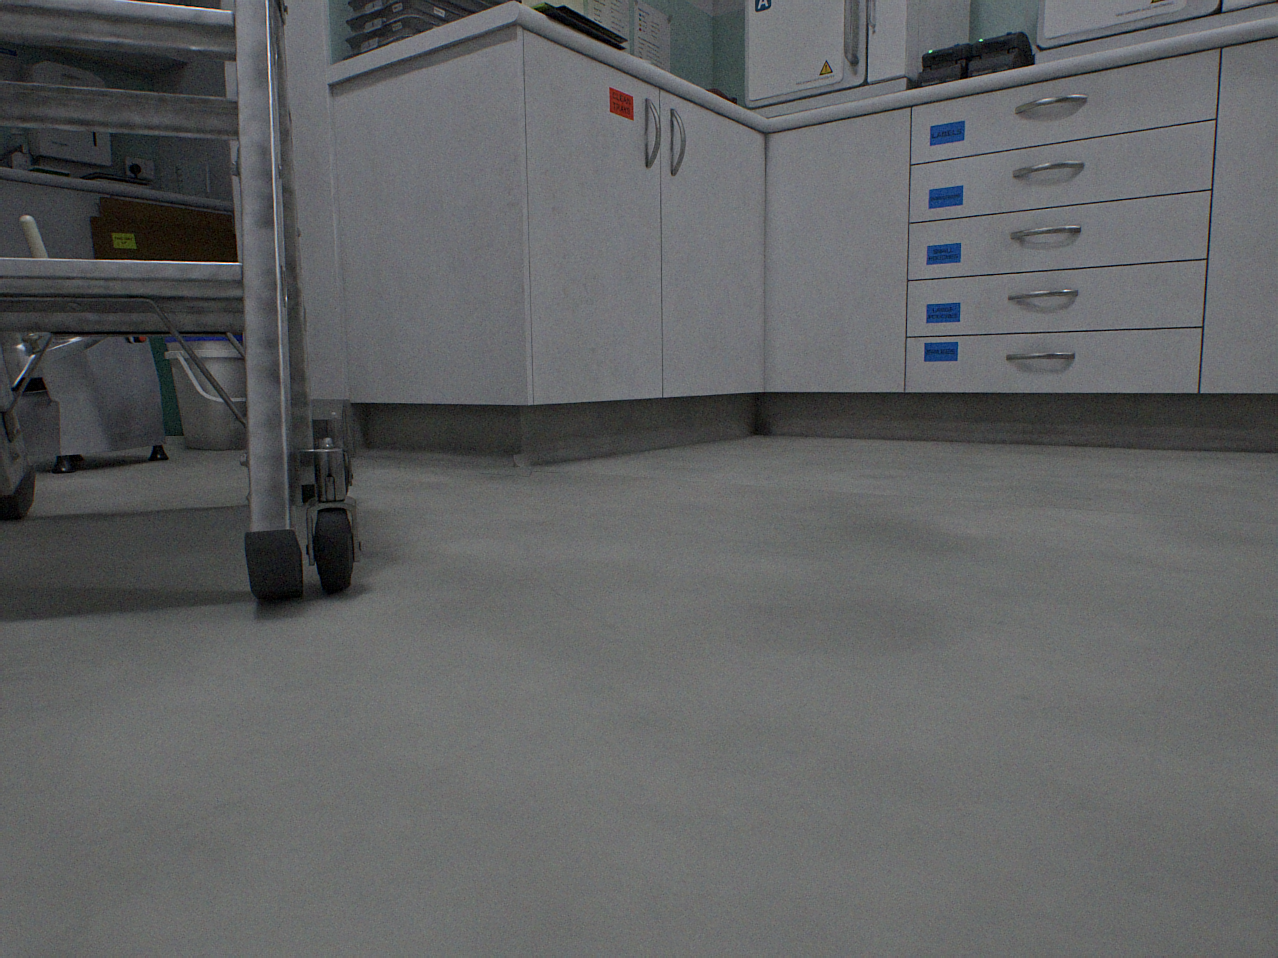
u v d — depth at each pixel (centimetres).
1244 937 29.7
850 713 49.6
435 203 184.9
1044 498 129.0
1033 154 206.6
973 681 54.3
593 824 37.8
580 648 61.9
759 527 108.5
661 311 211.3
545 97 174.1
